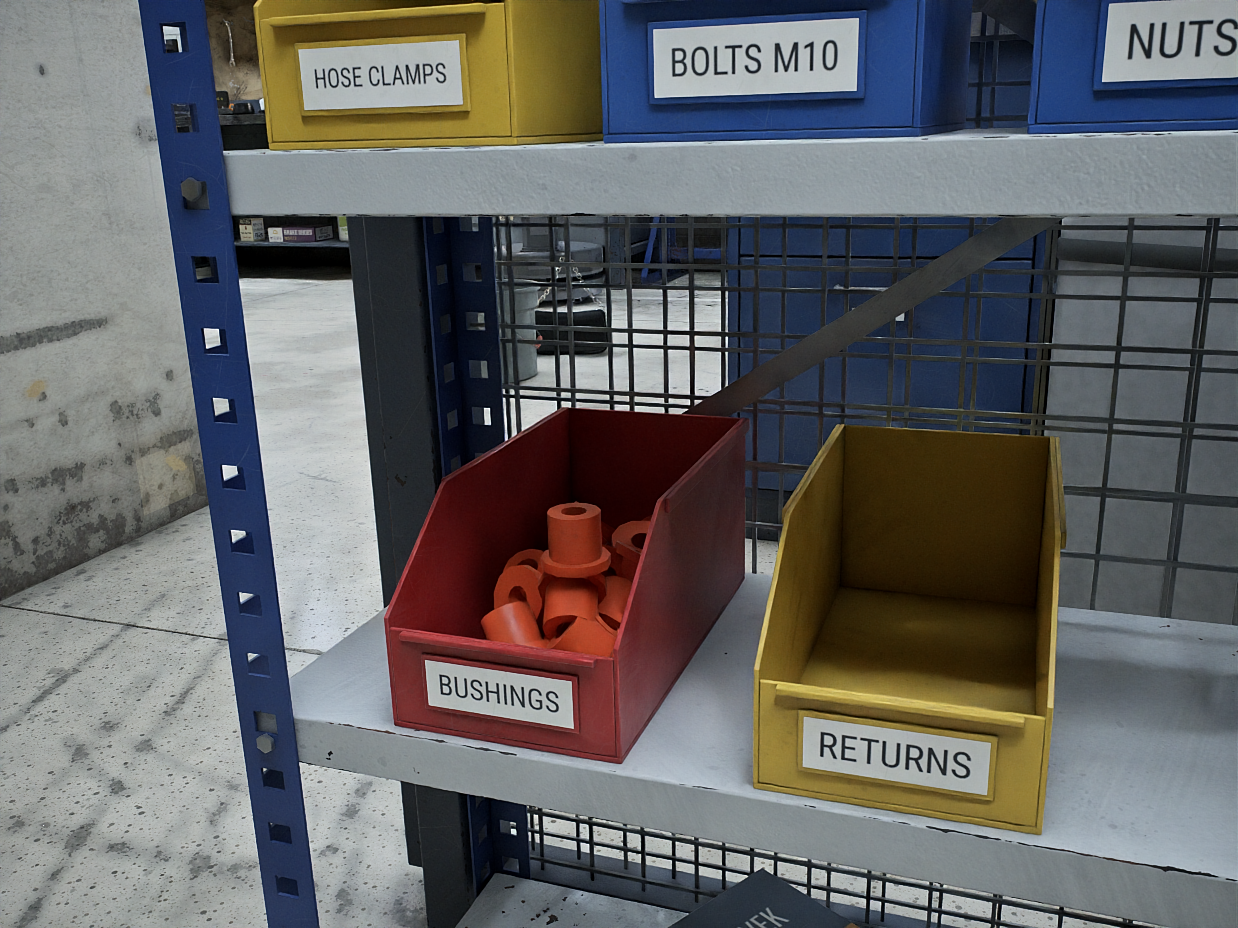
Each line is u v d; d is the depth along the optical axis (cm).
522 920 96.8
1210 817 54.8
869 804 56.2
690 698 67.5
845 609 78.2
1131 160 43.7
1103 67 43.5
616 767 60.4
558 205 52.1
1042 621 64.1
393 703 64.7
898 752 54.6
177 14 55.6
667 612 66.5
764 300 203.1
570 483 87.1
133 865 128.3
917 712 53.4
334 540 229.1
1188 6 42.0
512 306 92.1
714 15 48.1
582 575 66.0
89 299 216.9
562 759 61.3
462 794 105.7
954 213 46.4
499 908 98.3
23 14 198.3
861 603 79.1
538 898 99.5
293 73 55.7
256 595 68.1
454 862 107.9
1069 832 53.9
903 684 67.6
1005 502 76.4
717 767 60.2
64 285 211.1
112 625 191.8
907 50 45.9
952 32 57.4
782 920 82.6
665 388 97.6
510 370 364.8
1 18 194.3
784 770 57.2
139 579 211.5
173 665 176.7
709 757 61.1
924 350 196.1
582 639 65.3
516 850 102.0
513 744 62.7
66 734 157.0
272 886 70.8
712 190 49.5
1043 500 75.6
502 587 71.3
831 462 74.0
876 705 54.0
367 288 102.8
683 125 49.8
